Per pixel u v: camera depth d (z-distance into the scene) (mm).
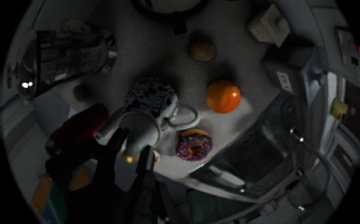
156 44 235
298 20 117
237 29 226
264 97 301
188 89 280
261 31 181
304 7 71
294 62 149
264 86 288
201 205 1467
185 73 265
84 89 239
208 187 466
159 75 263
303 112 329
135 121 144
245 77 275
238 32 229
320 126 241
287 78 186
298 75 143
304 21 101
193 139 285
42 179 555
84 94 236
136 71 255
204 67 262
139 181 107
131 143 132
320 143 249
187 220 1830
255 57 255
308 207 97
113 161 85
